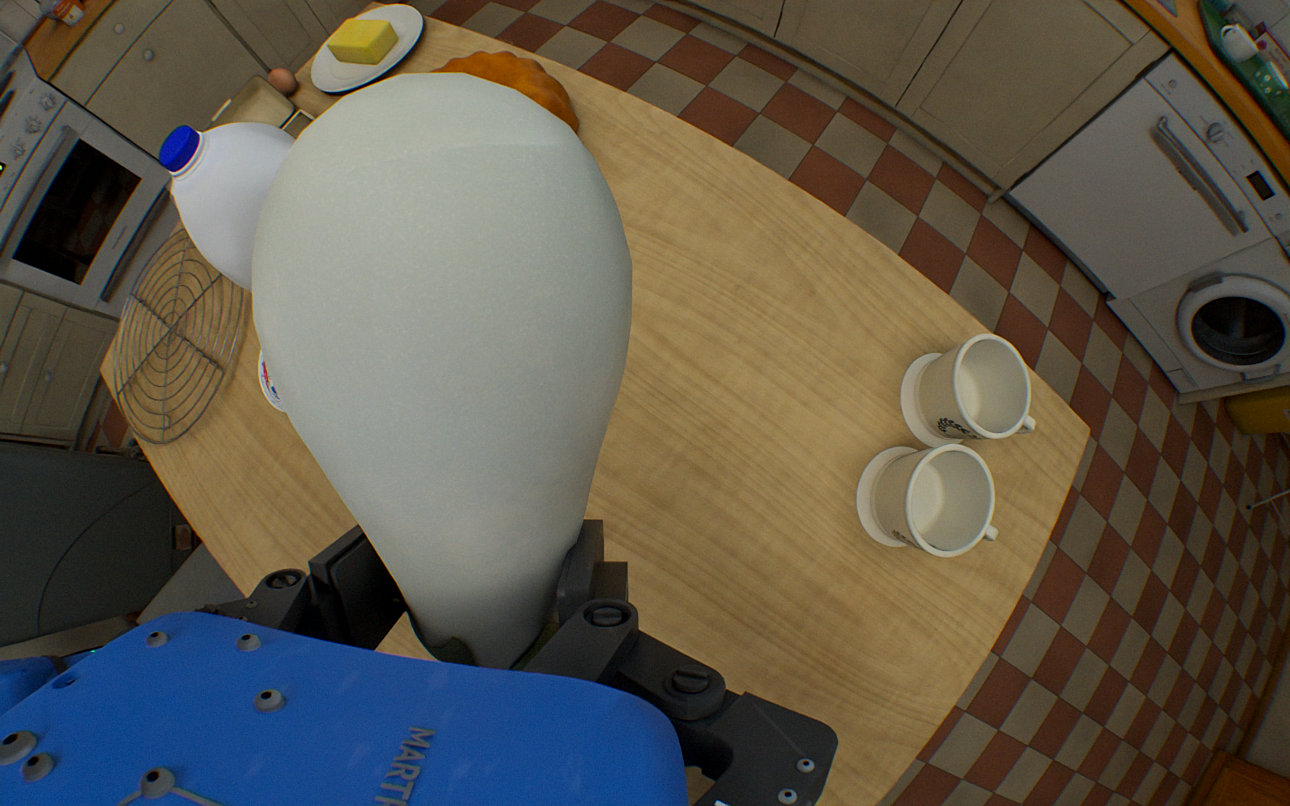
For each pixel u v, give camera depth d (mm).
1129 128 721
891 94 1219
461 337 61
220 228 317
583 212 70
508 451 74
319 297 54
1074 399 1220
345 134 53
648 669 79
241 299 491
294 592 85
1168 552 1118
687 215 510
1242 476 1138
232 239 330
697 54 1422
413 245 54
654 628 448
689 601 451
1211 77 442
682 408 479
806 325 490
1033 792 1008
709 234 506
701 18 1439
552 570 110
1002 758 1045
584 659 74
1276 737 743
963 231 1310
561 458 84
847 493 463
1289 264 545
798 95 1390
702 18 1437
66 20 499
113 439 1264
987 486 367
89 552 700
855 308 492
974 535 362
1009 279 1284
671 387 483
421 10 1508
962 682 425
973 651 430
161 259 530
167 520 996
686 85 1399
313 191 51
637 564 458
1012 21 746
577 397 79
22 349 825
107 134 808
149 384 498
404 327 57
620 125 531
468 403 66
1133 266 1013
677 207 512
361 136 52
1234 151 511
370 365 59
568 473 90
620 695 57
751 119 1374
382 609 116
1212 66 424
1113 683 1055
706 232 507
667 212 511
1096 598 1115
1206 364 1003
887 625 441
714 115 1378
